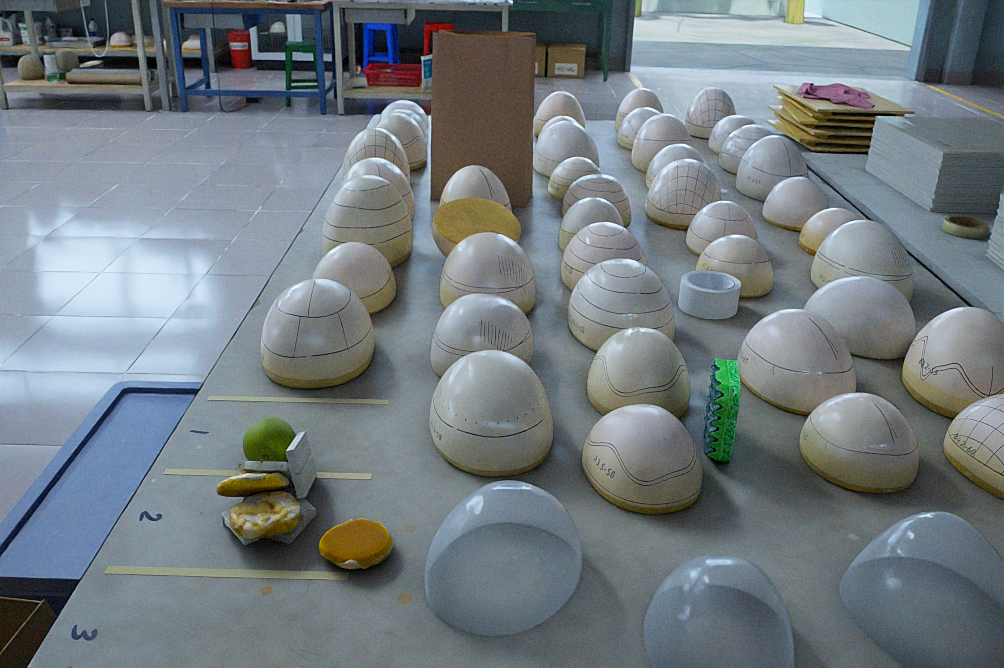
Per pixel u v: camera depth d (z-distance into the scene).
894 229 1.969
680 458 0.996
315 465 1.067
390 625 0.831
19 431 2.483
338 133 5.860
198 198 4.497
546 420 1.088
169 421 1.821
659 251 1.778
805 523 0.988
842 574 0.912
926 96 7.830
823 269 1.602
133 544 0.924
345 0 6.018
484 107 1.951
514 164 1.985
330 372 1.230
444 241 1.594
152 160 5.144
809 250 1.786
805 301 1.566
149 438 1.761
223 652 0.794
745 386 1.276
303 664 0.784
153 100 6.725
